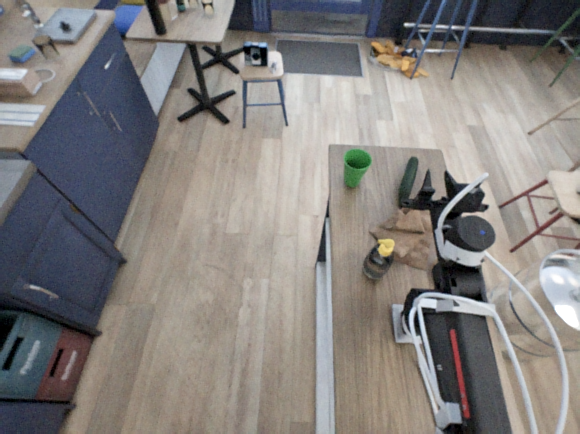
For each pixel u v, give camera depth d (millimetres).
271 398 1568
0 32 1593
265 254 1989
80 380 1578
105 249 1667
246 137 2538
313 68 3074
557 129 2735
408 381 695
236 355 1667
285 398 1570
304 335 1735
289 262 1966
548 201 2304
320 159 2440
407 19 3108
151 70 2403
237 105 2743
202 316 1769
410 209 914
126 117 1960
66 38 1554
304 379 1619
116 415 1505
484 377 458
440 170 1034
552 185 1810
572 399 1617
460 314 501
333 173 1009
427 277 829
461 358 478
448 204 562
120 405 1528
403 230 876
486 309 496
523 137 2664
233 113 2686
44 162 1341
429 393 678
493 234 503
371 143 2556
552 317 1287
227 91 2794
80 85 1540
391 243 695
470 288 518
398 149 1078
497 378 458
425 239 886
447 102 2877
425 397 680
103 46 1704
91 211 1663
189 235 2040
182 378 1600
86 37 1599
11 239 1113
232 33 3365
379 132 2629
